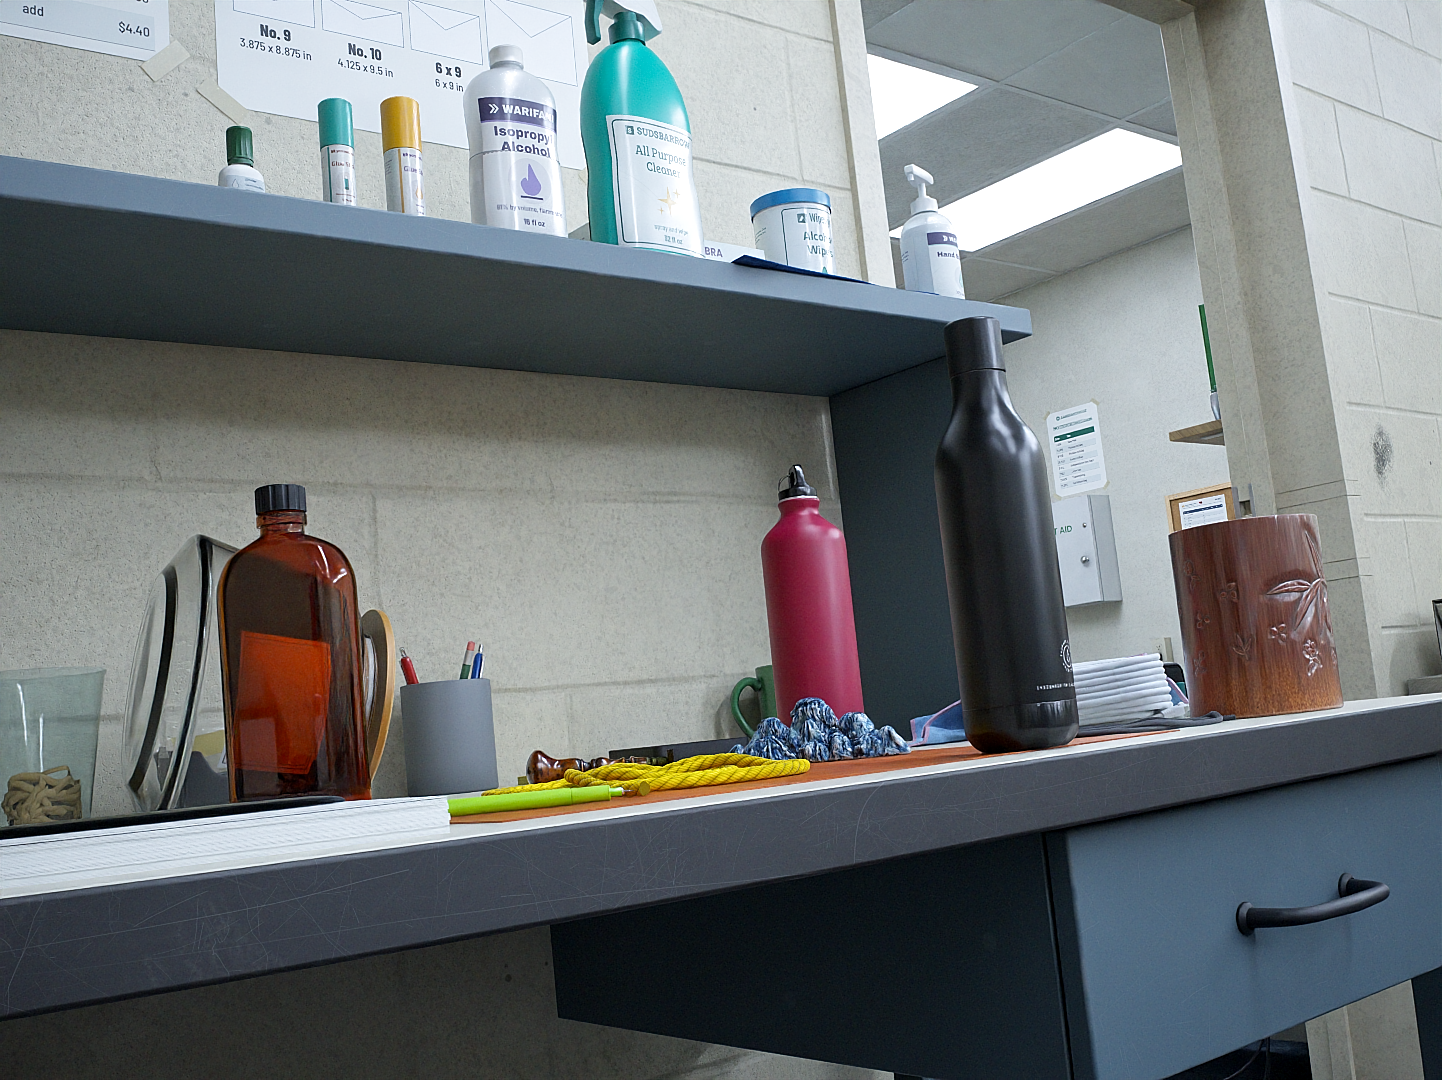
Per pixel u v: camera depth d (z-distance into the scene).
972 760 0.838
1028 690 0.872
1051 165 5.215
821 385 1.724
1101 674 1.241
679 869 0.632
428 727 1.305
